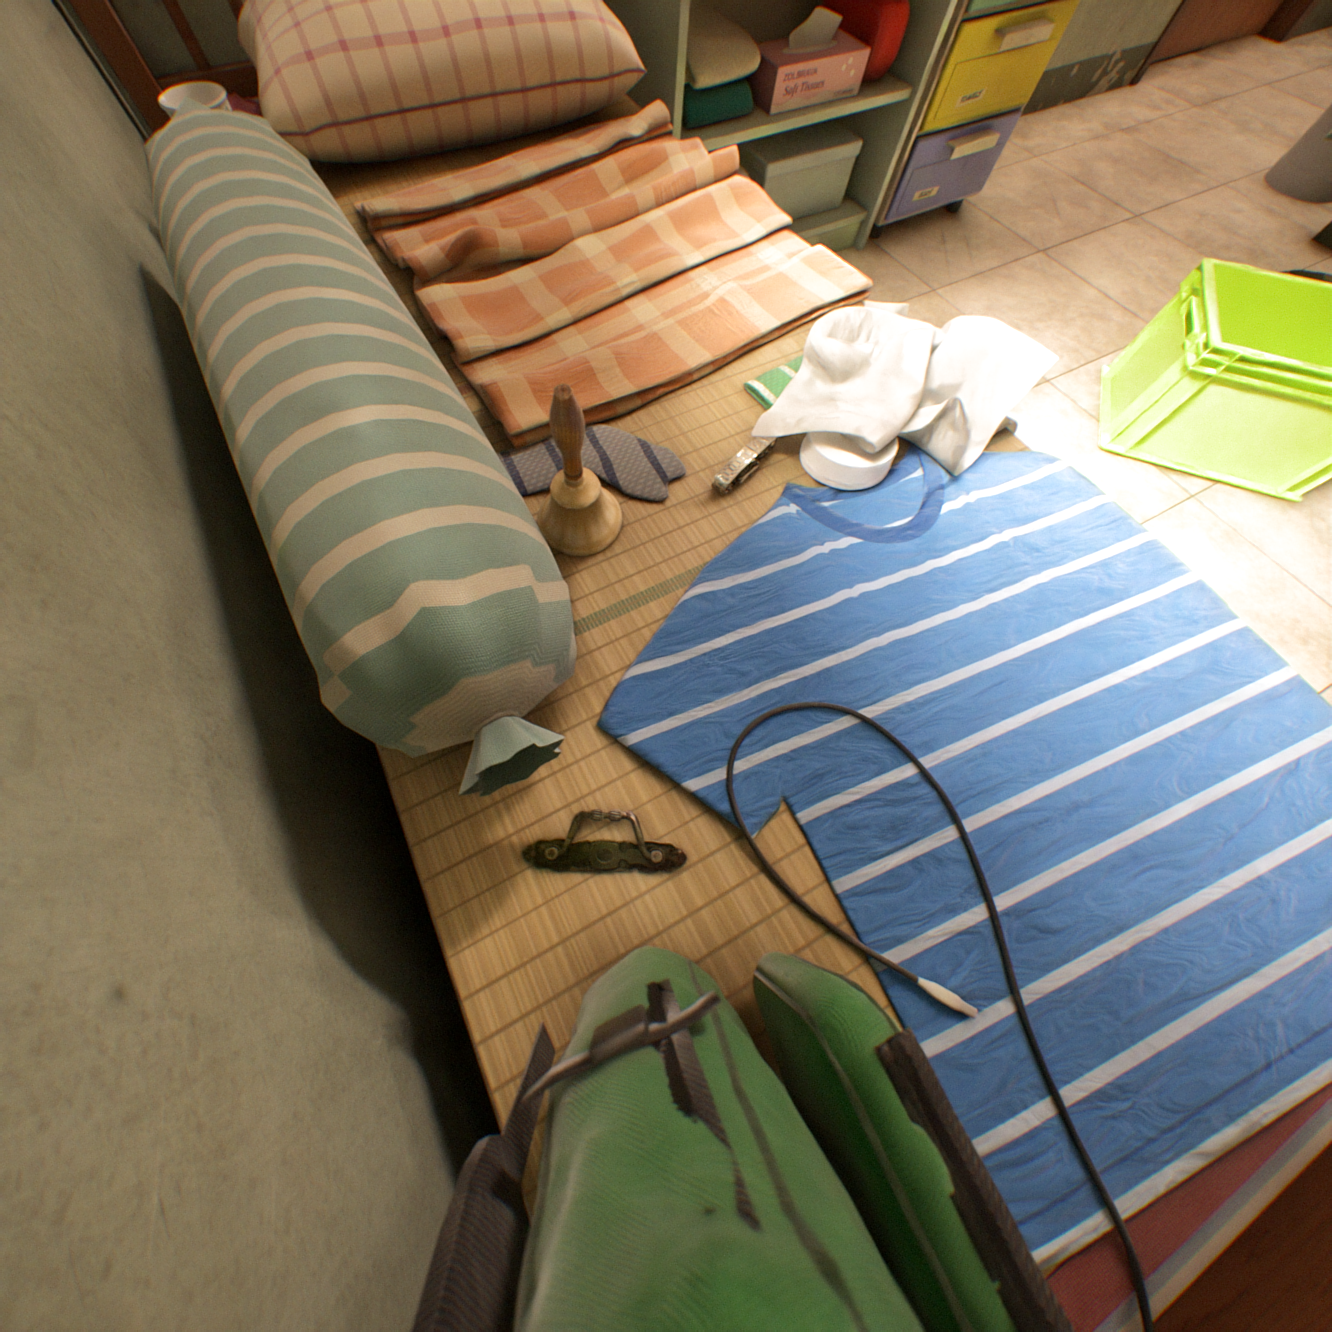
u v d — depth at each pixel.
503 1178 0.193
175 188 0.458
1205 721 0.410
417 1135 0.342
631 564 0.475
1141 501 1.043
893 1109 0.182
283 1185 0.233
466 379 0.579
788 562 0.472
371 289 0.421
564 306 0.603
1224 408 0.962
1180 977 0.336
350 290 0.403
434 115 0.728
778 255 0.673
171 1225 0.184
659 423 0.552
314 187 0.494
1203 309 0.943
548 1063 0.281
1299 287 0.968
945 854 0.367
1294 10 1.968
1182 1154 0.298
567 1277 0.096
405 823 0.378
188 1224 0.189
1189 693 0.420
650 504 0.505
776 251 0.676
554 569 0.354
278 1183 0.231
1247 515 1.029
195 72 0.850
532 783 0.390
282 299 0.375
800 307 0.610
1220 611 0.453
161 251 0.686
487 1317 0.149
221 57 0.886
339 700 0.308
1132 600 0.457
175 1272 0.178
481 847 0.371
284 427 0.328
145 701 0.288
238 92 0.885
